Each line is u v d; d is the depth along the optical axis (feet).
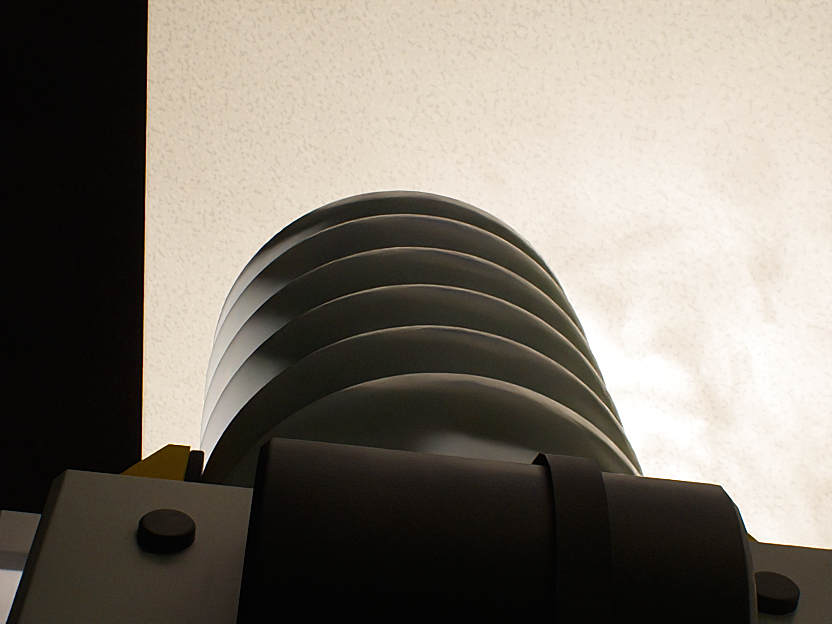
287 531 0.589
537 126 1.556
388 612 0.576
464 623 0.577
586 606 0.578
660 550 0.599
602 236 1.566
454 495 0.609
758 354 1.532
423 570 0.585
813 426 1.532
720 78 1.446
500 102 1.566
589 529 0.597
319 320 0.920
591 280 1.591
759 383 1.543
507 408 0.806
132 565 0.678
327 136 1.682
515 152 1.579
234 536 0.702
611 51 1.488
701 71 1.452
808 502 1.566
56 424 6.106
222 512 0.715
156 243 1.858
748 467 1.584
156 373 1.938
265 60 1.685
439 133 1.613
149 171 1.822
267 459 0.617
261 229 1.773
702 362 1.565
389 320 0.914
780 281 1.492
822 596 0.712
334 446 0.638
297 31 1.651
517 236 1.087
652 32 1.461
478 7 1.539
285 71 1.677
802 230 1.462
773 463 1.568
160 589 0.667
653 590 0.588
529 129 1.561
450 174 1.625
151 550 0.688
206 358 1.888
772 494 1.582
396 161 1.652
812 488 1.558
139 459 5.953
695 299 1.542
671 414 1.604
